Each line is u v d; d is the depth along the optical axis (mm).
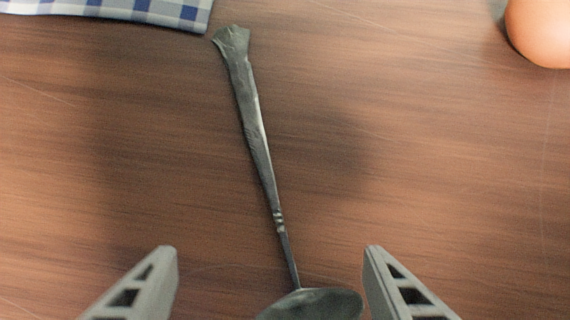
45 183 226
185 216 218
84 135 233
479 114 228
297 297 197
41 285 211
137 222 218
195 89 238
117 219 219
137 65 244
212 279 208
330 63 240
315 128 229
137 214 219
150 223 218
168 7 252
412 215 214
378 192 218
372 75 237
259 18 250
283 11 251
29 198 224
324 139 227
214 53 244
